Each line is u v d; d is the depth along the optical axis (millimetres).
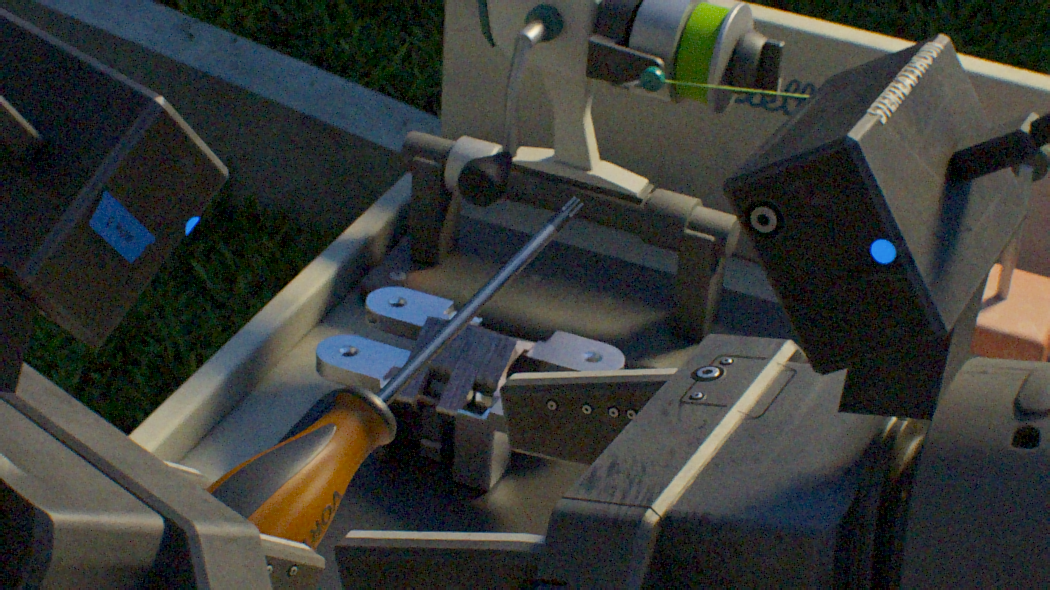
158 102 395
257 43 3138
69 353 2659
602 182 913
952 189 424
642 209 911
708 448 472
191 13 3139
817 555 433
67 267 393
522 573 463
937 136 426
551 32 871
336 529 820
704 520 446
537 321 936
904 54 444
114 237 400
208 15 3131
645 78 842
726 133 981
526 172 930
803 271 412
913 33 3583
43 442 458
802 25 940
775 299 983
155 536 441
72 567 419
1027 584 412
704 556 445
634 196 910
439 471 855
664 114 990
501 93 1024
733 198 413
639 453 473
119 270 406
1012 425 428
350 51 3084
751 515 444
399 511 832
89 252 397
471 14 1009
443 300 896
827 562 433
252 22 3109
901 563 438
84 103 400
